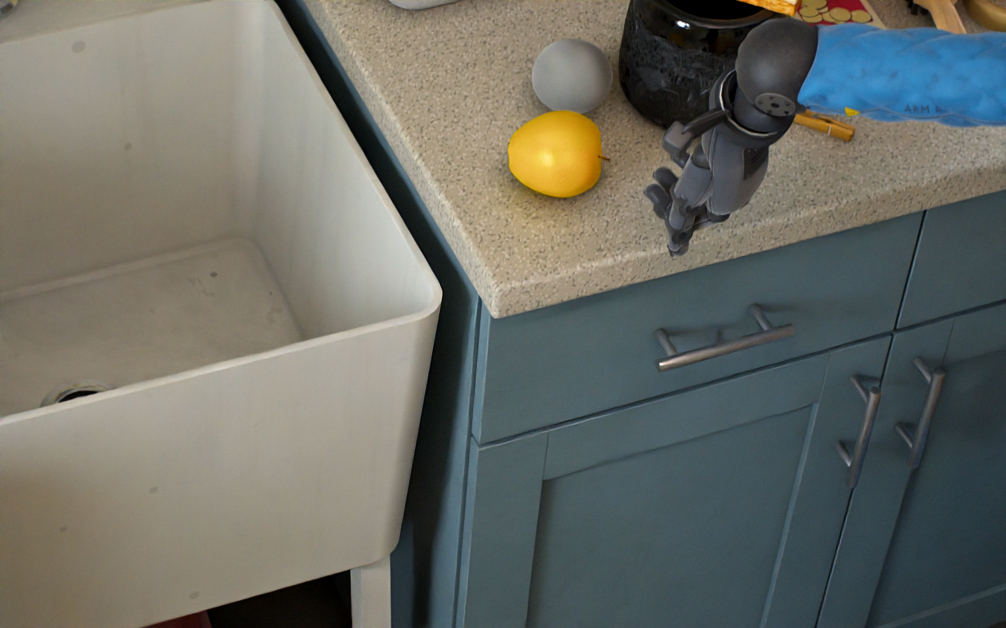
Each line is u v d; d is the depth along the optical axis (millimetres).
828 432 2259
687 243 1834
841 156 2032
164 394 1846
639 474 2189
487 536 2143
